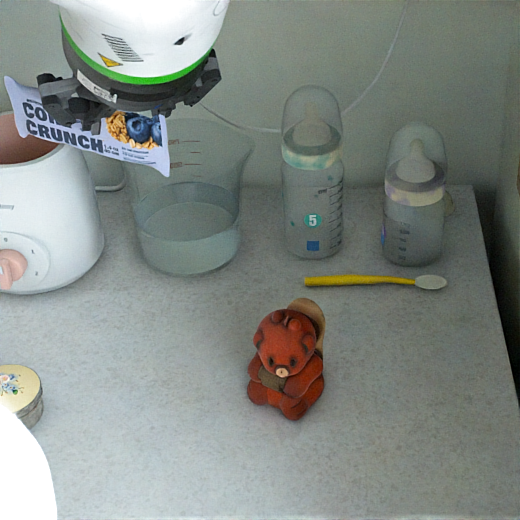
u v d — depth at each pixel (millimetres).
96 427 1027
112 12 664
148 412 1039
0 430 310
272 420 1028
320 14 1208
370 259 1203
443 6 1203
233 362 1087
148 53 708
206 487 971
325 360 1086
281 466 987
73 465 994
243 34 1222
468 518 944
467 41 1226
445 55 1235
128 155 994
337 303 1150
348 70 1246
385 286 1169
